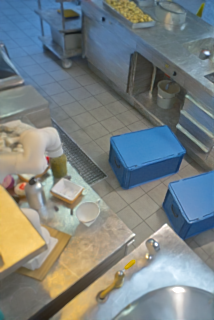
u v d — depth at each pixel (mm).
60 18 3206
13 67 1788
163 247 1321
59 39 3304
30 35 3690
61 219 1273
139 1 2980
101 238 1266
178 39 2774
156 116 3037
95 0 2836
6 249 720
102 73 3423
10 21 3777
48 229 1211
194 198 2273
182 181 2357
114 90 3414
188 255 1329
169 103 3112
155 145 2550
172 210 2327
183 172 2840
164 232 1374
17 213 789
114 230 1309
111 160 2614
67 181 1360
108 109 3155
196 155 2941
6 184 1268
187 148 2988
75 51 3398
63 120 2852
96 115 3036
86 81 3378
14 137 1440
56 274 1118
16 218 779
